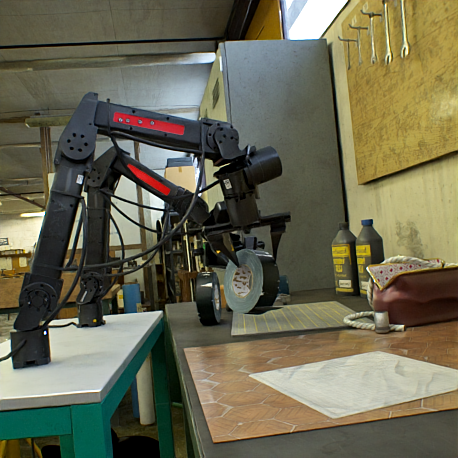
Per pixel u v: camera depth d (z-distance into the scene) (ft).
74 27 14.985
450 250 4.549
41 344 2.682
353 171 6.575
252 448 1.499
